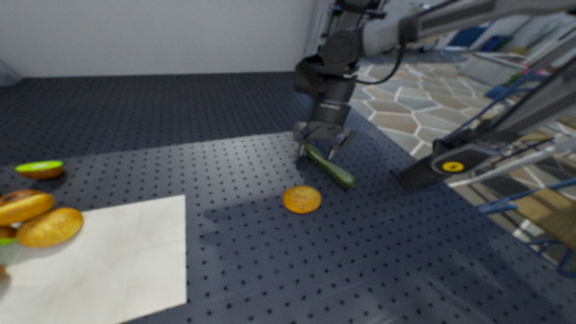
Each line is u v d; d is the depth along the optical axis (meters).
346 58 0.284
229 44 0.714
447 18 0.209
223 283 0.267
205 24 0.637
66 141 0.436
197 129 0.512
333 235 0.333
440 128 2.102
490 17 0.195
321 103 0.356
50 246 0.281
